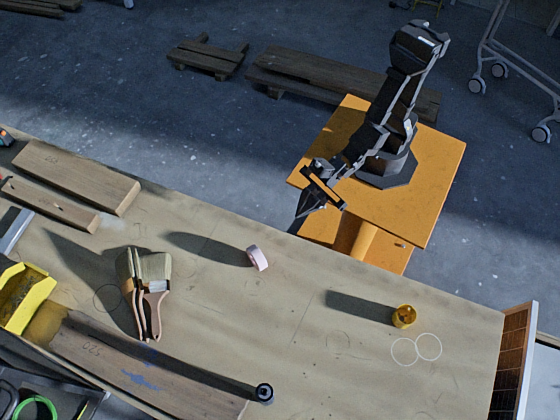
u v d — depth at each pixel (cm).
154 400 81.4
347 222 140.5
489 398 84.2
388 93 83.9
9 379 89.9
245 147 220.3
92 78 252.9
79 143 222.7
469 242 189.1
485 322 93.8
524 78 255.9
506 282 177.7
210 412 80.3
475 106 239.5
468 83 244.7
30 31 286.0
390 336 92.5
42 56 267.7
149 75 253.3
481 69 259.3
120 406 150.0
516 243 188.5
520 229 192.8
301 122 230.3
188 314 95.4
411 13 293.9
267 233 107.3
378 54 265.0
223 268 101.9
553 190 205.8
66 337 88.1
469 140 224.2
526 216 196.9
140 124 230.0
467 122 231.9
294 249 104.7
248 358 90.0
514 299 173.2
